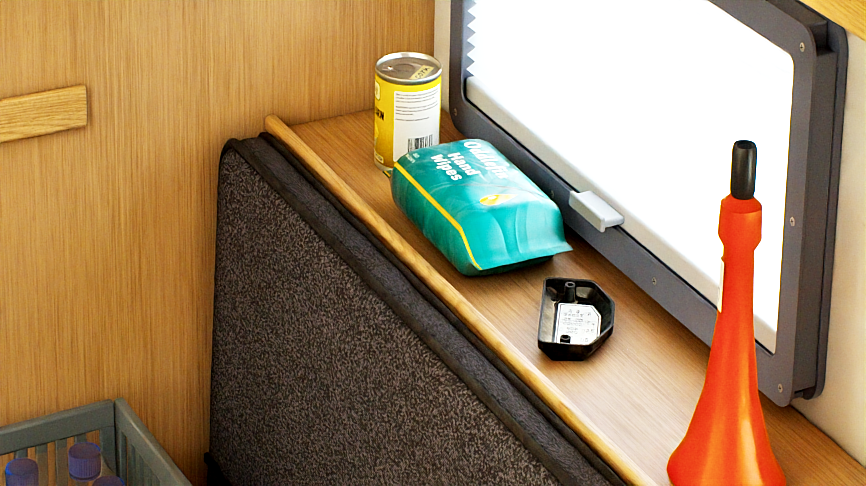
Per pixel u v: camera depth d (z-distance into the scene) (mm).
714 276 2308
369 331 2394
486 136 2640
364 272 2422
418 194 2496
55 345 2682
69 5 2583
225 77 2688
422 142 2630
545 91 2548
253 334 2620
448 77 2777
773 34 2158
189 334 2754
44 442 2623
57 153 2622
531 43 2548
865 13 1632
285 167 2621
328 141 2706
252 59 2698
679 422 2229
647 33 2371
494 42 2621
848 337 2178
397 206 2549
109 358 2716
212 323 2763
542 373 2296
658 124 2354
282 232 2554
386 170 2642
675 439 2205
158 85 2654
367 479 2412
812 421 2242
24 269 2641
